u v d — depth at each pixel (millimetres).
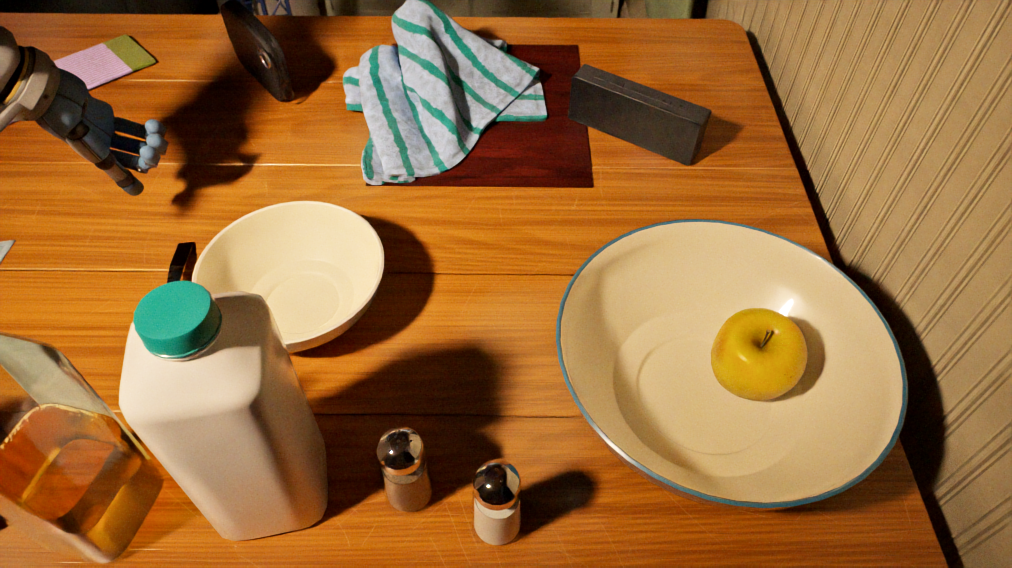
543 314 690
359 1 2140
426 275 720
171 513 563
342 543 549
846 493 577
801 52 891
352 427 612
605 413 584
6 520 495
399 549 546
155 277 717
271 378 426
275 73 852
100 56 951
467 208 781
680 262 669
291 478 491
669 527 558
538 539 552
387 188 801
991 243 541
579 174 814
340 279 703
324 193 795
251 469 465
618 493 576
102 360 654
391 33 1000
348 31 1003
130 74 935
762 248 651
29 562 539
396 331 676
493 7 2152
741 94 915
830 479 528
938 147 608
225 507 498
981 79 554
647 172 820
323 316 681
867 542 552
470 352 662
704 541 552
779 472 561
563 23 1019
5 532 553
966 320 569
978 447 554
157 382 401
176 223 764
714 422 611
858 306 602
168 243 746
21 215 771
